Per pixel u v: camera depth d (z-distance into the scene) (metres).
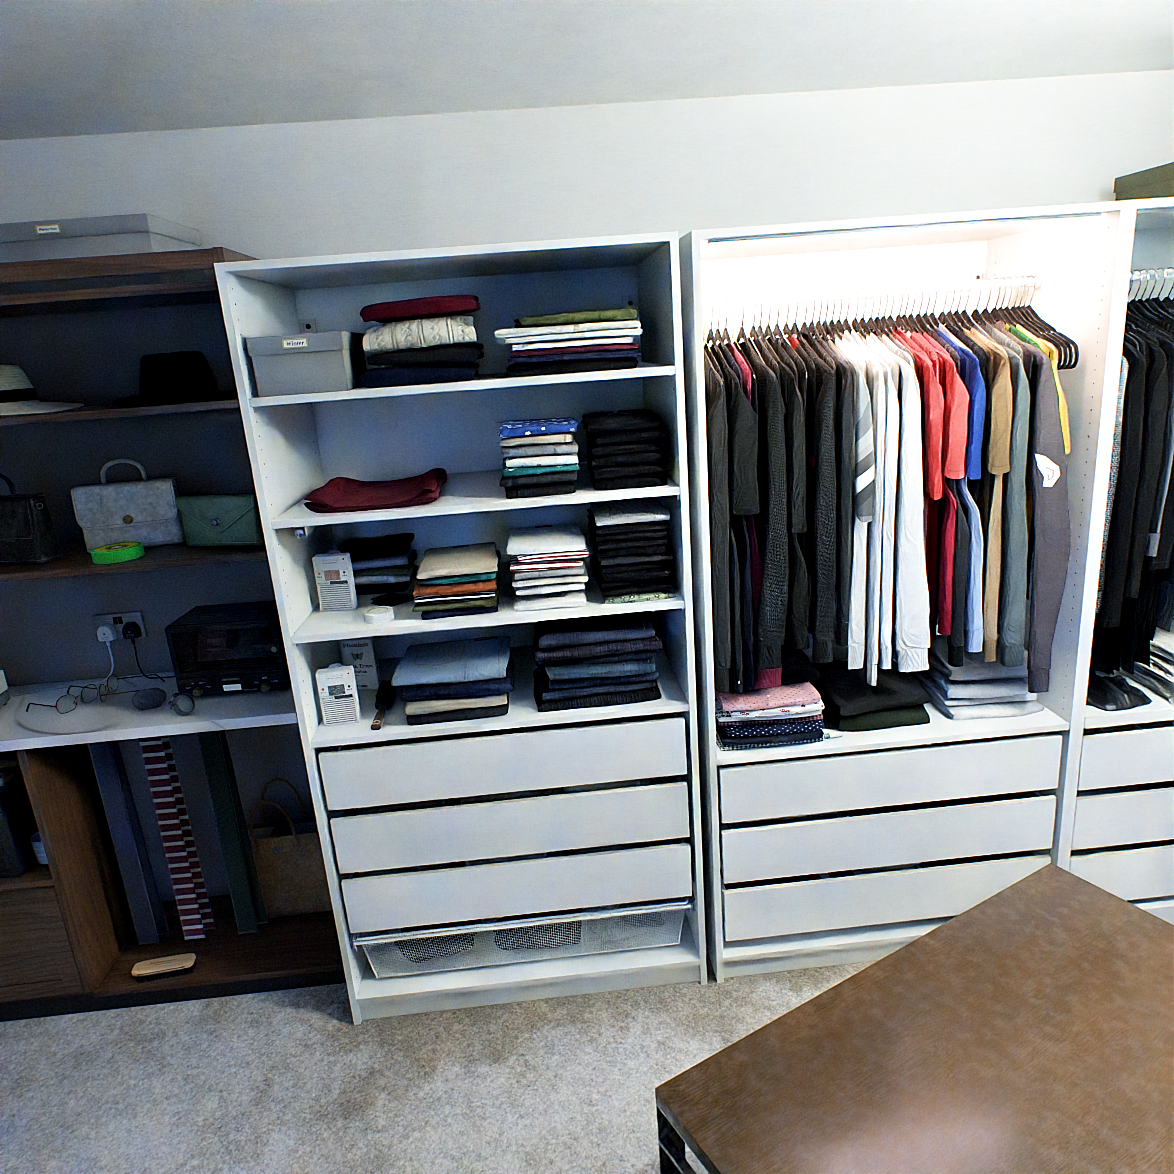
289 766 2.692
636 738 2.165
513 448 1.966
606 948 2.427
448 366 1.964
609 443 2.014
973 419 2.002
